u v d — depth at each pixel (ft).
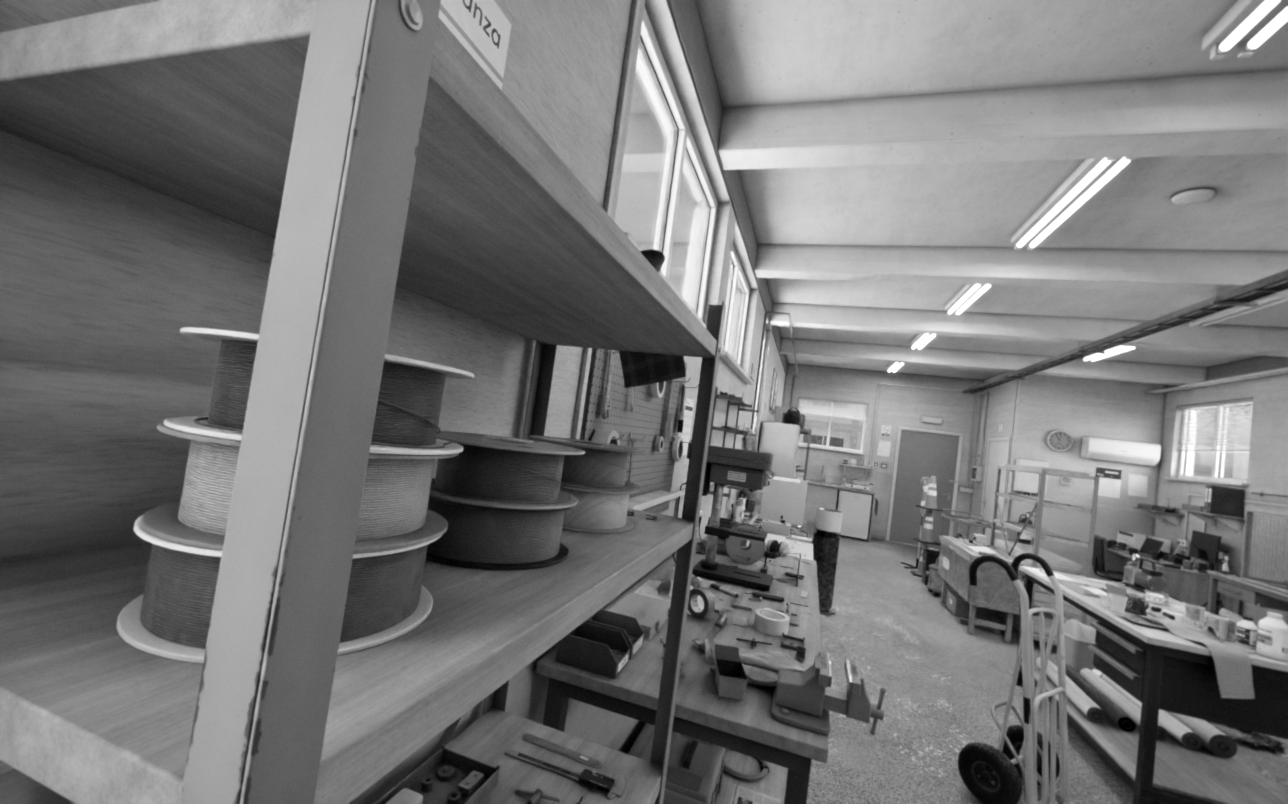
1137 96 7.042
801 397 34.919
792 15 6.755
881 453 33.094
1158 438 24.071
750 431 16.764
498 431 3.618
